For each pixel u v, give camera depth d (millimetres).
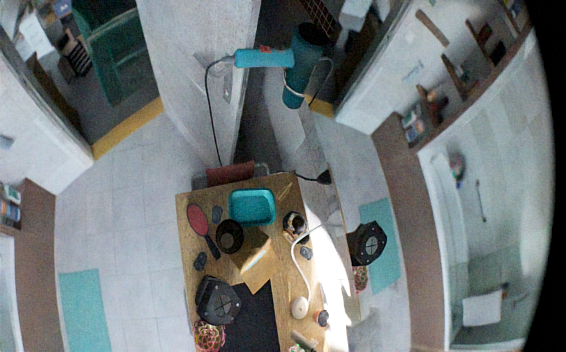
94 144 1652
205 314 360
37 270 1031
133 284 1337
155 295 1331
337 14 382
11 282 713
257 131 1200
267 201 705
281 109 813
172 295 1343
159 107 1810
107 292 1290
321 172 565
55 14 1715
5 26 1181
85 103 1801
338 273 519
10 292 687
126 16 1235
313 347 425
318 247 636
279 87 796
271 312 591
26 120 832
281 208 703
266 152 1087
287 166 835
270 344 556
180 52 857
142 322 1255
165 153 1680
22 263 877
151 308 1297
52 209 1380
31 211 1085
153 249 1435
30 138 930
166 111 1738
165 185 1596
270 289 615
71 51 1669
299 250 661
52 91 1239
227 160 1196
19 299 745
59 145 1183
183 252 635
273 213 681
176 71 1037
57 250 1326
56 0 1607
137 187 1572
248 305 595
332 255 550
